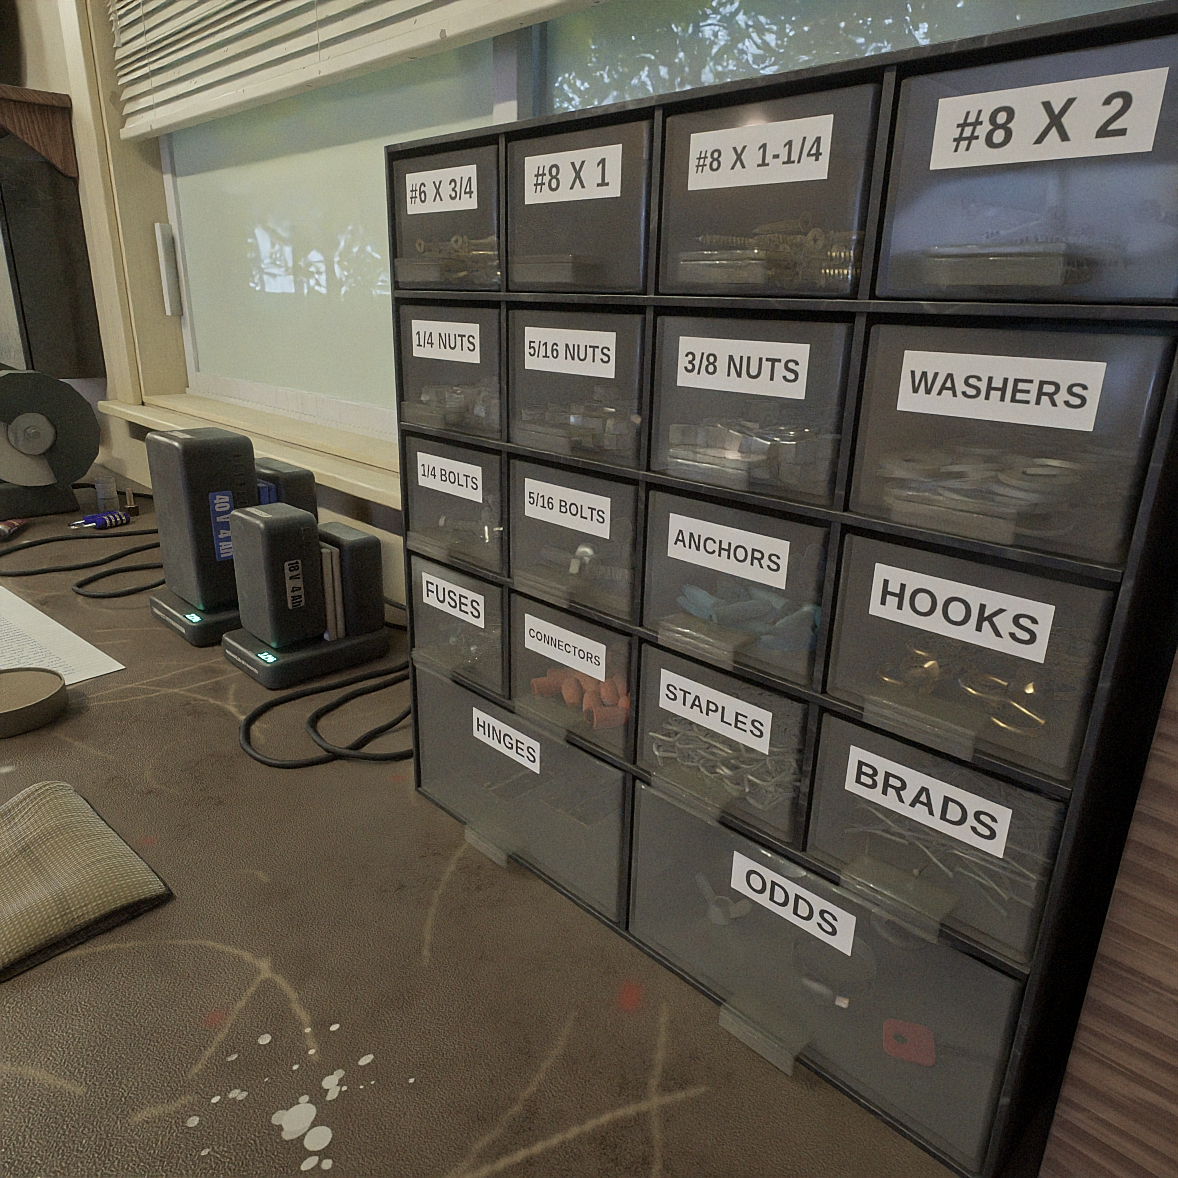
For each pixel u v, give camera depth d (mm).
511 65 773
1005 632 288
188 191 1322
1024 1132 364
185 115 1128
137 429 1487
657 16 702
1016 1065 318
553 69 792
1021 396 269
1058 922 301
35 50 1452
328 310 1102
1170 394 241
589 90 767
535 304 447
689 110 350
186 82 1134
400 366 512
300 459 1004
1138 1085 305
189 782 611
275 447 1076
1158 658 314
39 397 1192
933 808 321
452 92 848
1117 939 300
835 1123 368
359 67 844
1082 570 266
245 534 749
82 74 1276
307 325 1148
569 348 406
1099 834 316
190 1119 364
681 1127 365
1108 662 267
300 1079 383
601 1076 388
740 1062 397
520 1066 392
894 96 279
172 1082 380
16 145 1638
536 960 455
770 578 352
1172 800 278
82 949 455
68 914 461
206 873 516
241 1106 370
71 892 472
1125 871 293
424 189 458
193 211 1324
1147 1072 302
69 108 1395
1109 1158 319
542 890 508
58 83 1406
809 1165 350
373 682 773
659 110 344
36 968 442
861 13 587
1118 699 280
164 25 1142
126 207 1336
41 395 1193
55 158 1398
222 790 602
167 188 1356
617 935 474
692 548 378
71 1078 381
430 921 481
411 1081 383
